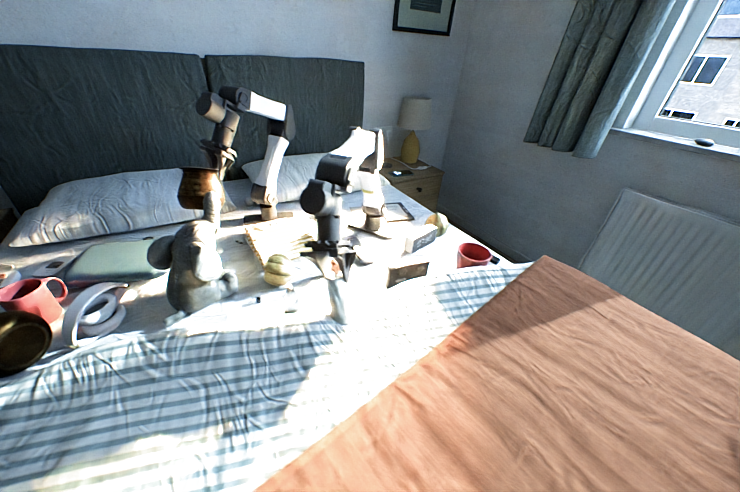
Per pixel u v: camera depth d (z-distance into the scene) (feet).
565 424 1.727
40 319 2.082
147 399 1.726
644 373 2.044
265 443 1.590
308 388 1.835
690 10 3.877
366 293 2.913
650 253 4.406
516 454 1.582
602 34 4.001
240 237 3.602
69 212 3.209
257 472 1.486
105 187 3.559
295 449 1.567
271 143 3.656
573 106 4.479
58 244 3.286
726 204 3.862
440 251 3.612
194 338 1.950
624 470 1.548
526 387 1.910
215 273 2.480
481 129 6.752
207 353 1.917
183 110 4.370
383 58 5.773
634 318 2.485
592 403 1.843
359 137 2.503
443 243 3.768
